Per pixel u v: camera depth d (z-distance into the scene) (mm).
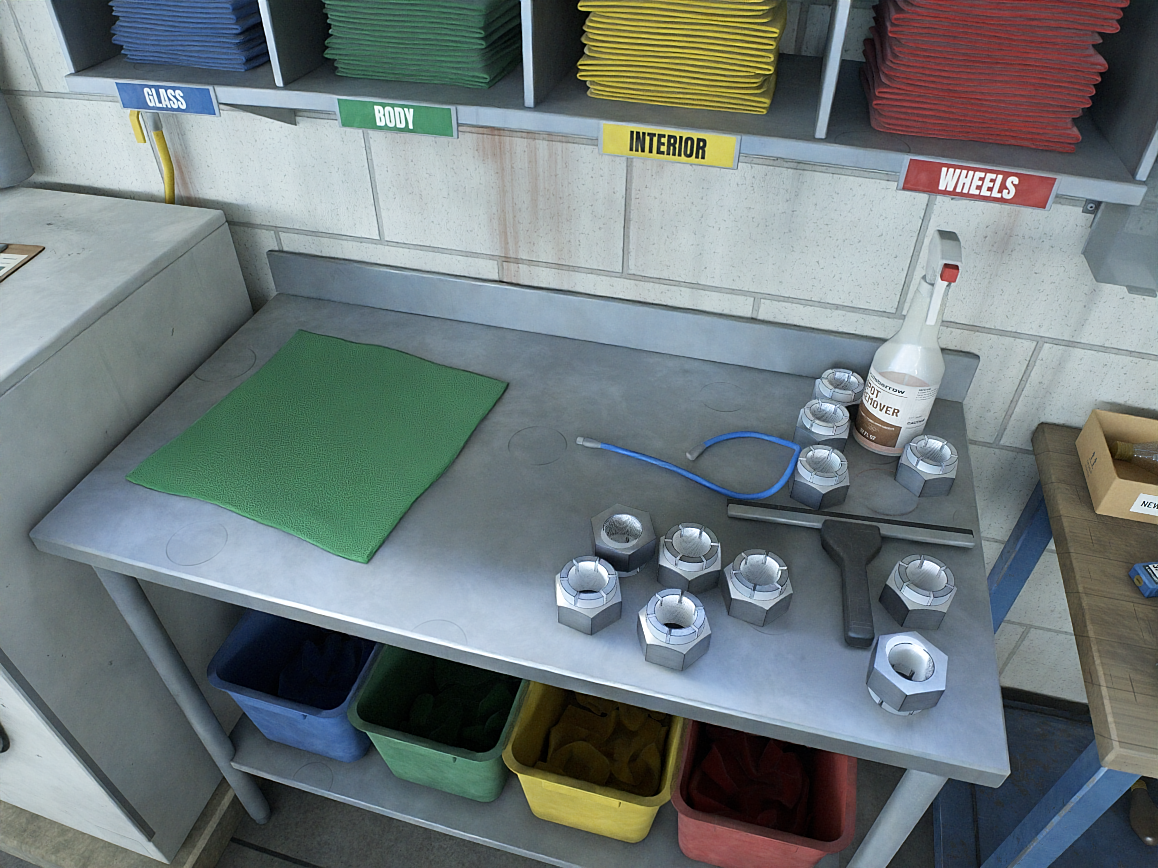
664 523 996
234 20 856
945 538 957
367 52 850
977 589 918
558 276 1257
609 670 837
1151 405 1125
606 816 1242
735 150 757
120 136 1302
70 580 1078
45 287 1075
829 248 1110
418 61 843
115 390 1102
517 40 903
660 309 1223
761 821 1274
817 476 989
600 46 786
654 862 1286
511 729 1229
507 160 1153
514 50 890
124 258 1136
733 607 879
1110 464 1019
